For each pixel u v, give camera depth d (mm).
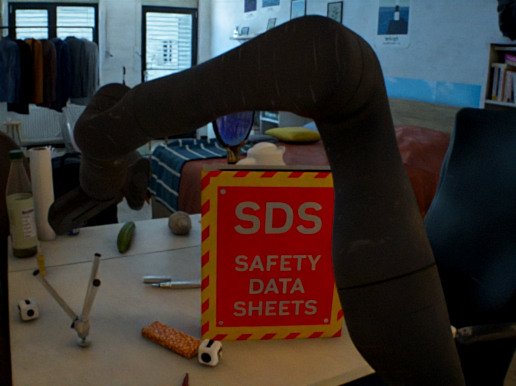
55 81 4842
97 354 782
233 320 835
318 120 471
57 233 769
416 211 405
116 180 713
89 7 6499
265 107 426
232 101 446
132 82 6969
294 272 821
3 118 6245
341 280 403
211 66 462
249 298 826
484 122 1279
